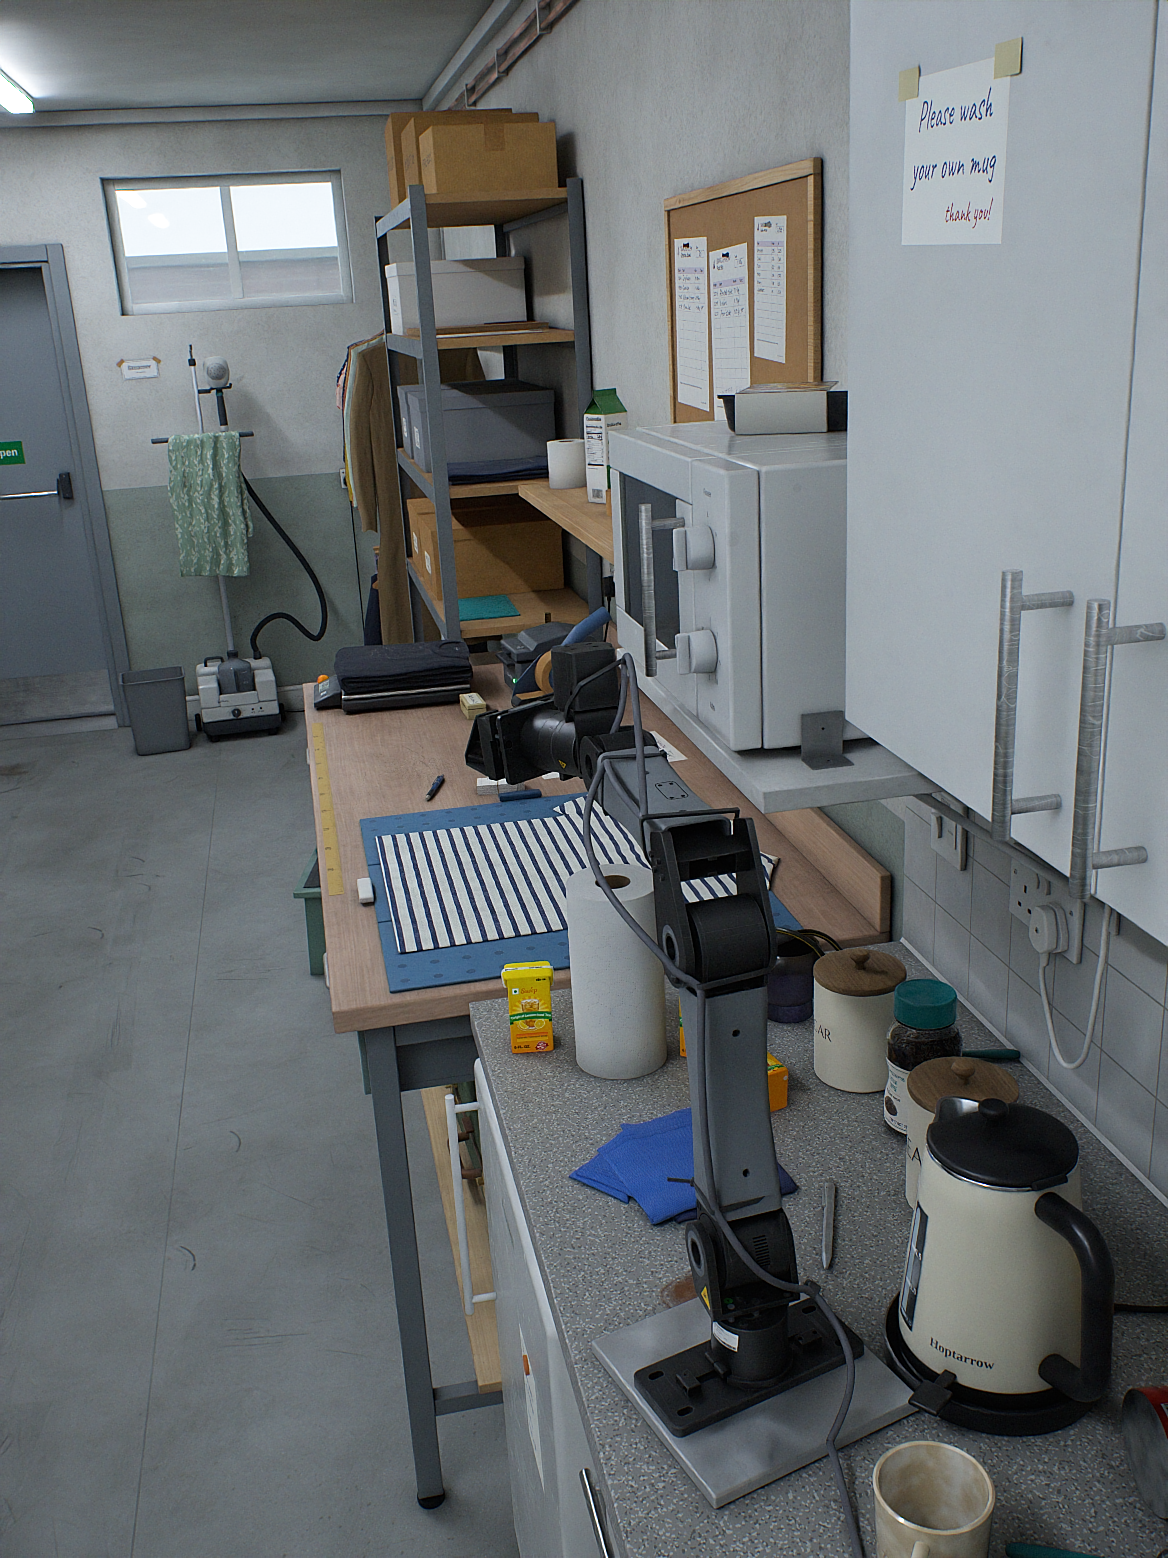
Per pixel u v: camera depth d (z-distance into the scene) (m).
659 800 1.191
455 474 3.640
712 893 2.182
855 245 1.089
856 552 1.157
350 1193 3.038
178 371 6.194
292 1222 2.953
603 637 3.773
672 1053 1.731
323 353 6.292
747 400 1.476
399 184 4.000
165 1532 2.218
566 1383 1.394
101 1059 3.647
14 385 6.266
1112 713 0.813
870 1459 1.121
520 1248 1.538
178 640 6.549
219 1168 3.153
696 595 1.358
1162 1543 1.033
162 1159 3.199
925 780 1.274
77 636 6.650
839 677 1.302
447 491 3.572
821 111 1.954
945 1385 1.137
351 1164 3.140
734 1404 1.153
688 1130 1.539
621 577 1.667
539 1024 1.740
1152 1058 1.400
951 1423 1.151
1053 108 0.800
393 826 2.549
